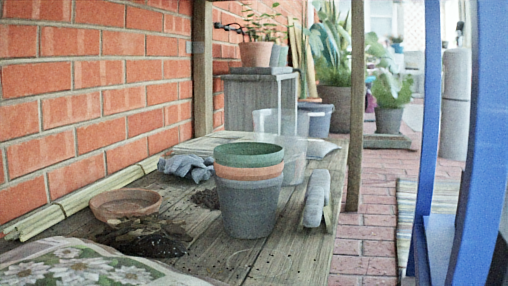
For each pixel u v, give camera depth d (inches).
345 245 41.78
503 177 9.16
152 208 24.60
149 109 43.22
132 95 39.37
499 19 8.51
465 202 9.90
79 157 31.50
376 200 56.18
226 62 67.85
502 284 11.99
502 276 12.11
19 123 24.12
